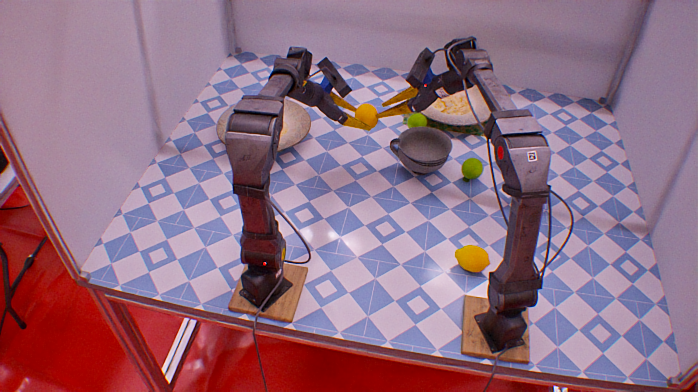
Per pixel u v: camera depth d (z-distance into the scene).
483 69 1.022
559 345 1.052
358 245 1.243
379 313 1.108
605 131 1.605
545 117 1.646
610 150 1.534
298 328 1.077
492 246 1.249
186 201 1.335
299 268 1.170
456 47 1.106
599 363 1.019
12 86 0.855
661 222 1.222
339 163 1.455
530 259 0.922
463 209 1.337
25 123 0.909
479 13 1.616
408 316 1.104
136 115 1.319
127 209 1.309
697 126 1.094
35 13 0.875
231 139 0.840
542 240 1.265
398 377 1.920
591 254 1.234
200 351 1.974
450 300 1.135
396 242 1.253
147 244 1.227
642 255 1.232
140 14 1.243
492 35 1.659
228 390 1.862
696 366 0.912
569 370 1.010
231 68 1.813
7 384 1.807
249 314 1.094
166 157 1.460
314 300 1.128
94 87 1.113
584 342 1.057
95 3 1.052
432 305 1.125
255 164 0.849
